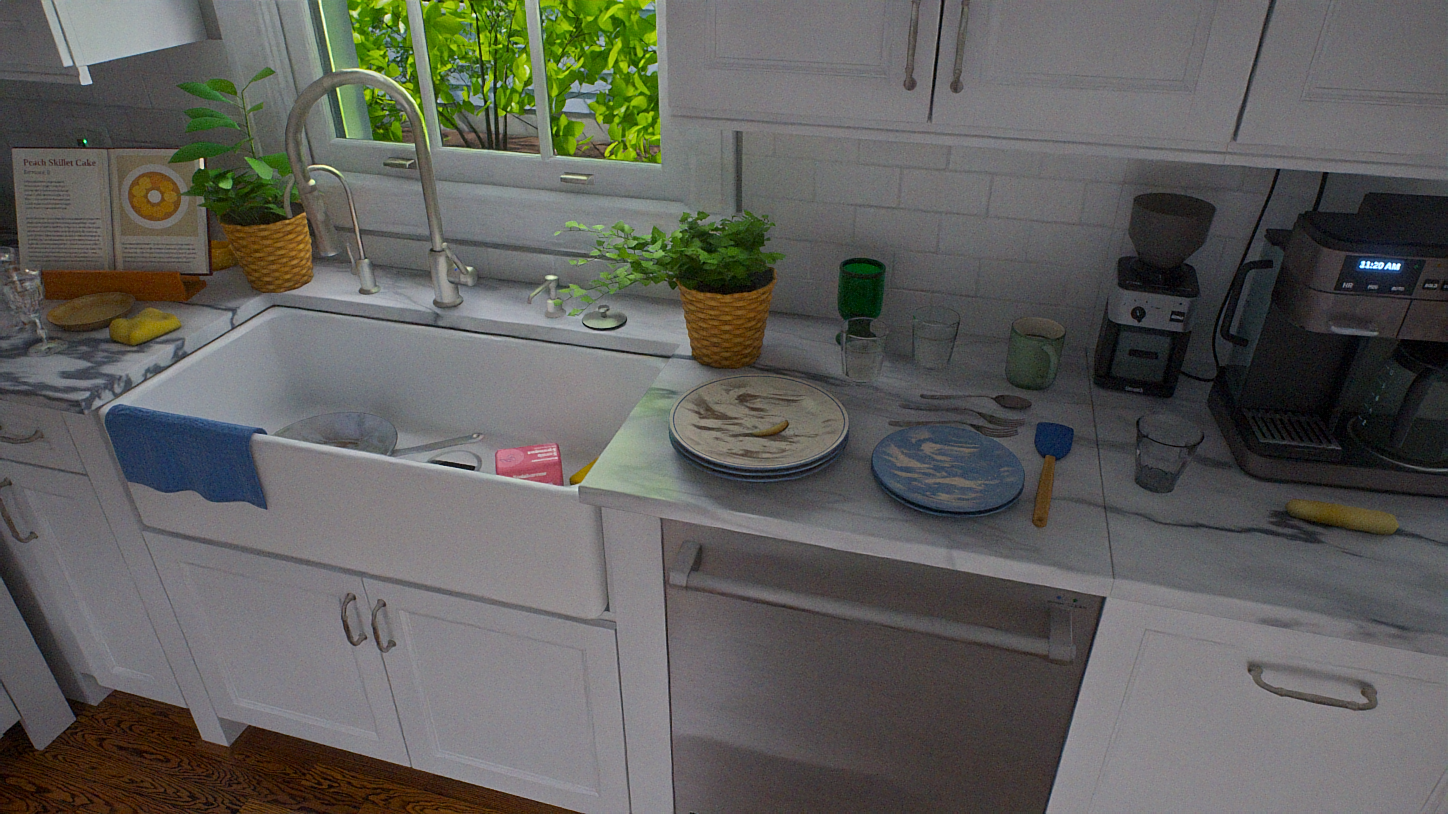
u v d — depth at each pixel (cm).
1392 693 113.6
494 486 135.7
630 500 127.6
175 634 182.4
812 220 167.6
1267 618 108.9
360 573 158.2
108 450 159.8
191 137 197.1
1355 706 111.0
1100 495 126.7
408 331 180.9
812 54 123.2
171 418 149.2
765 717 145.6
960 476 127.4
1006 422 143.0
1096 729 128.6
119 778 193.9
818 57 123.1
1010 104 118.7
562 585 142.1
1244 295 153.2
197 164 183.0
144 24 170.7
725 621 137.6
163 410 164.3
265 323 185.6
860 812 150.6
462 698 167.8
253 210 180.3
